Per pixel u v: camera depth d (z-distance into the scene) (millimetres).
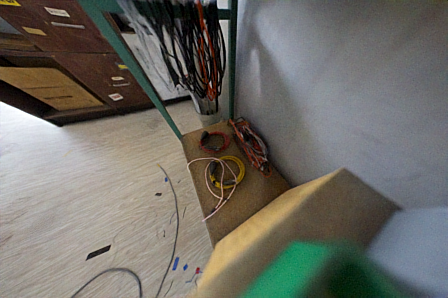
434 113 181
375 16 191
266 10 333
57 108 961
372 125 234
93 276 473
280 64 354
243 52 484
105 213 601
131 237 541
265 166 536
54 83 865
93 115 1057
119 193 663
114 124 1046
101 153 838
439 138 186
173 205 627
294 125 395
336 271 128
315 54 268
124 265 487
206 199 475
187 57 411
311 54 275
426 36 168
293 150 447
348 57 227
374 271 96
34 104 918
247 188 510
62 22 677
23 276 484
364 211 209
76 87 919
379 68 203
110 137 942
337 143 300
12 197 654
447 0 155
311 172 413
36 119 1046
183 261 493
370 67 210
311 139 359
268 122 517
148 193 665
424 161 204
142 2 303
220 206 454
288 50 318
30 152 831
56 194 660
